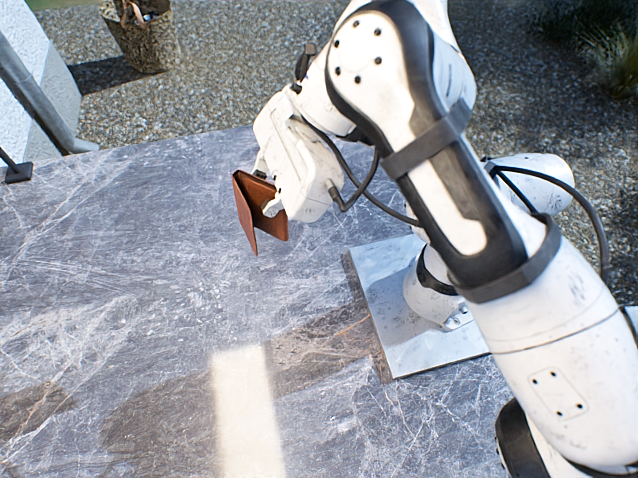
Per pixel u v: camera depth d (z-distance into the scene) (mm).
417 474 700
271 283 900
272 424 741
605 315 303
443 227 307
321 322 851
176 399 763
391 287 880
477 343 813
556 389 303
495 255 290
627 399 289
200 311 861
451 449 722
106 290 885
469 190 290
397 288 879
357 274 898
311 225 988
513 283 290
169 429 734
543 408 314
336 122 455
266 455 713
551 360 303
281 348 819
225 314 858
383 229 985
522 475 386
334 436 731
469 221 295
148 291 885
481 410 759
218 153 1119
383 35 298
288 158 493
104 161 1097
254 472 699
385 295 869
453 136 290
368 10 306
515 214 299
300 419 746
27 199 1022
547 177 466
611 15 2618
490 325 333
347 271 919
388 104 308
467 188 290
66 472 695
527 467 383
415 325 833
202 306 867
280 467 703
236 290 889
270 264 927
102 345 818
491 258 292
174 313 858
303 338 831
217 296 881
